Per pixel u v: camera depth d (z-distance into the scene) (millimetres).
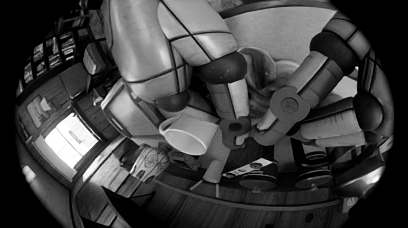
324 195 158
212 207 326
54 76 673
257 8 72
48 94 639
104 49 1171
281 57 119
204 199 362
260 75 115
